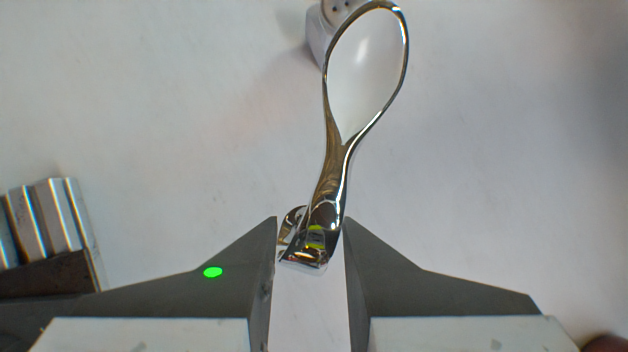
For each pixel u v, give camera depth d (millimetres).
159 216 356
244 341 67
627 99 386
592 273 388
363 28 147
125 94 352
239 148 360
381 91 151
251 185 362
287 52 361
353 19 140
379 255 98
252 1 358
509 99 377
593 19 382
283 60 361
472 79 374
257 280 84
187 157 357
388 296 78
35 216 313
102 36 349
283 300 366
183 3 353
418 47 370
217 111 358
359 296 85
